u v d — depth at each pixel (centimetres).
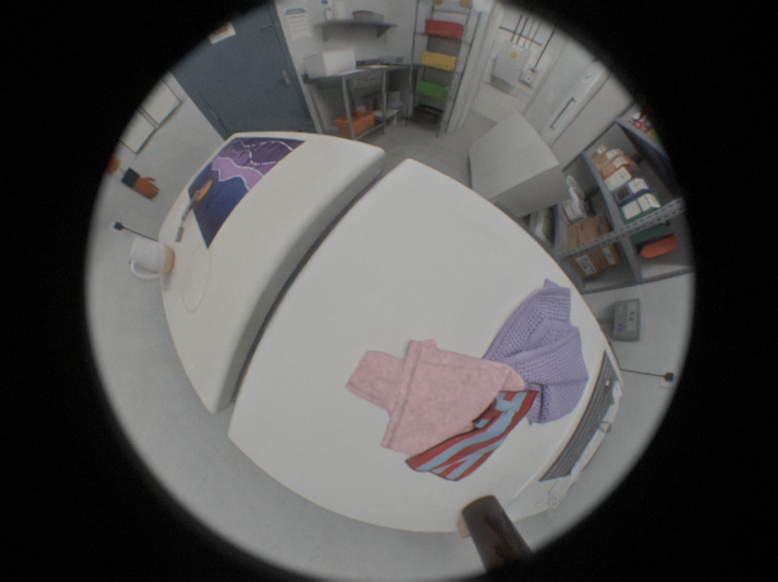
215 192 19.4
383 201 17.6
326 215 20.0
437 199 17.9
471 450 10.0
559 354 11.3
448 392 10.7
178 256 16.1
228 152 23.9
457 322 14.9
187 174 37.5
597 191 48.3
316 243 23.3
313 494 8.4
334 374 13.6
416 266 16.0
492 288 15.6
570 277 18.0
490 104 158.6
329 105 99.7
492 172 92.3
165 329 14.2
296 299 15.1
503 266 16.2
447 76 78.9
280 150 21.0
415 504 8.5
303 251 20.1
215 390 11.7
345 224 16.9
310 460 10.6
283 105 65.2
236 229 17.0
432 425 10.6
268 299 17.9
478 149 113.0
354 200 25.1
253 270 15.6
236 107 35.6
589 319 14.7
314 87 69.2
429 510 7.9
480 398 9.9
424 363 11.7
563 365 10.6
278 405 12.3
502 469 9.6
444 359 11.9
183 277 15.1
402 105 133.9
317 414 12.4
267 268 15.9
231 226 17.2
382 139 146.5
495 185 88.4
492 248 16.7
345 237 16.5
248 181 19.2
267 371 13.2
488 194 94.6
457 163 139.2
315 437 11.6
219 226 17.2
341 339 14.4
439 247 16.5
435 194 18.1
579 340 12.1
